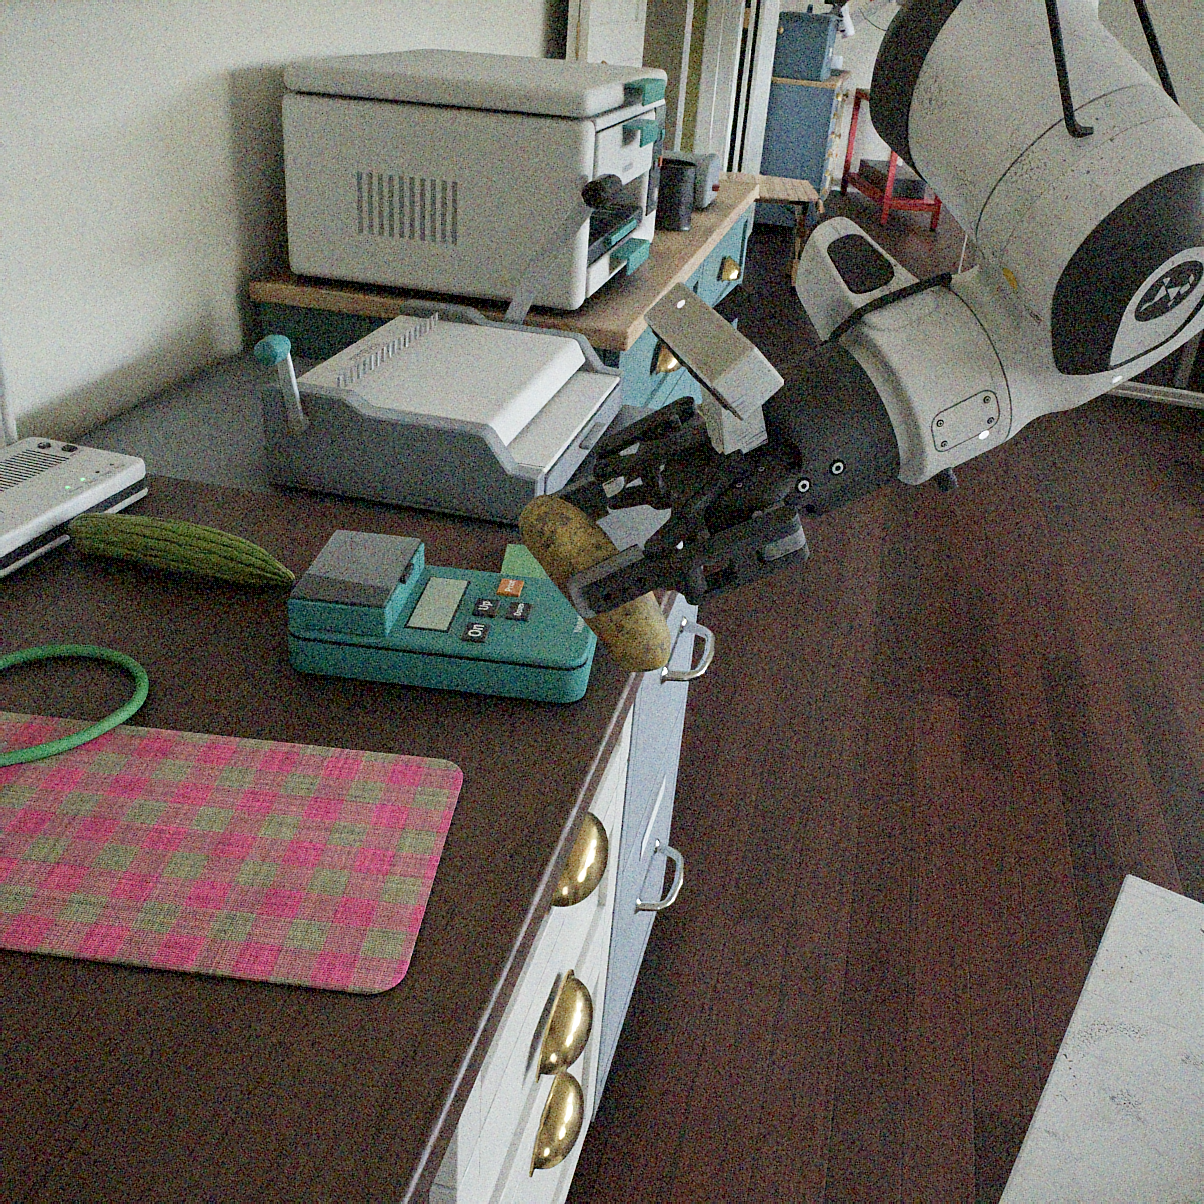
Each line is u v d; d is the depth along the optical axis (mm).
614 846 1041
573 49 2415
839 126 6867
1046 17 471
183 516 962
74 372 1156
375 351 1178
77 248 1126
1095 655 2371
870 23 7105
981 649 2360
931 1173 1297
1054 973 1582
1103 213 443
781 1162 1298
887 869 1750
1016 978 1570
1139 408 3878
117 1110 471
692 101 5145
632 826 1186
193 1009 520
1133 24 2927
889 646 2345
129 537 860
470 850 628
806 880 1717
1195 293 481
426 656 749
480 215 1321
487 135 1278
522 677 749
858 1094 1387
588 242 1385
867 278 542
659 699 1219
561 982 883
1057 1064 550
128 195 1188
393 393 1070
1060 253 458
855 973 1560
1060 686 2254
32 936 546
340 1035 514
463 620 777
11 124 1007
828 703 2144
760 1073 1405
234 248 1406
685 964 1554
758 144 5686
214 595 851
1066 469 3311
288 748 691
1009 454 3385
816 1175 1286
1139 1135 516
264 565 852
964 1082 1411
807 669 2244
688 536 537
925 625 2433
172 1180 446
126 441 1147
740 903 1665
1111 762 2038
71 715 708
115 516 873
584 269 1341
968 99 479
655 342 1612
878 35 7125
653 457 571
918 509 2975
